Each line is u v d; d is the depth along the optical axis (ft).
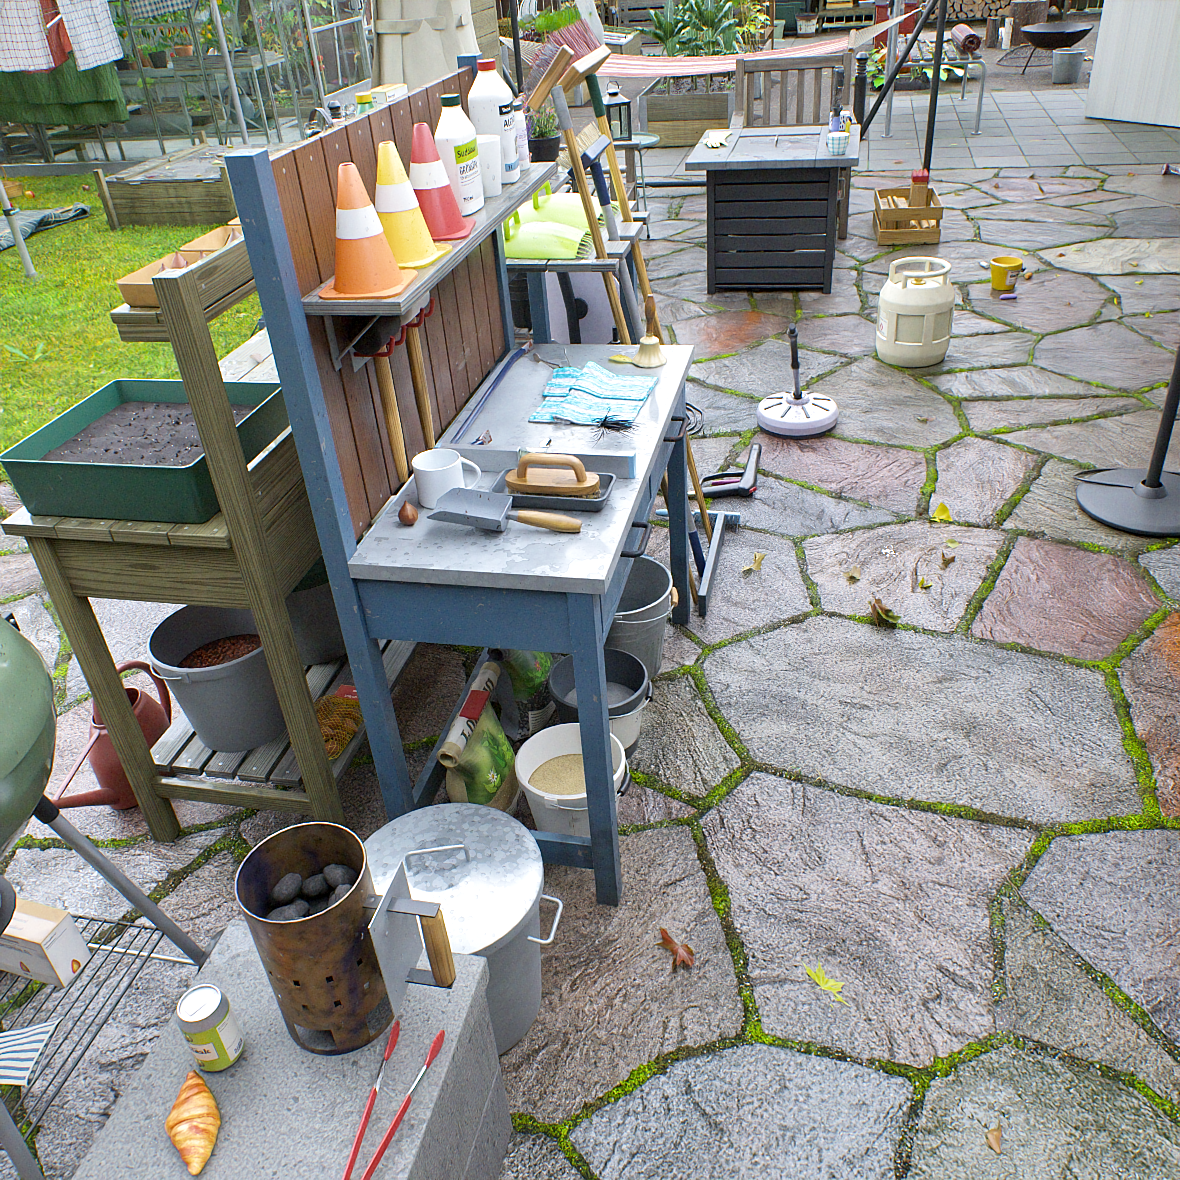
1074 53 31.155
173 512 6.081
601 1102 5.859
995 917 6.704
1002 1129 5.583
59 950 5.848
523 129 7.302
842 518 11.060
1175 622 9.139
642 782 7.954
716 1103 5.816
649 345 7.934
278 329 5.150
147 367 16.423
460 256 5.846
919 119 28.690
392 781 6.818
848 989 6.359
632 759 8.187
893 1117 5.674
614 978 6.542
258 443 6.571
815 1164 5.497
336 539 5.803
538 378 7.964
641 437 6.961
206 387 5.465
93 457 6.458
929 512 11.030
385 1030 4.731
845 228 19.556
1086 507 10.724
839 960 6.533
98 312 19.201
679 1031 6.207
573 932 6.857
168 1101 4.519
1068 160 23.542
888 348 14.290
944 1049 5.993
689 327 16.252
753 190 16.477
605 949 6.729
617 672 8.350
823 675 8.882
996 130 26.779
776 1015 6.247
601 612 5.886
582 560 5.712
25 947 5.785
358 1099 4.463
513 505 6.256
